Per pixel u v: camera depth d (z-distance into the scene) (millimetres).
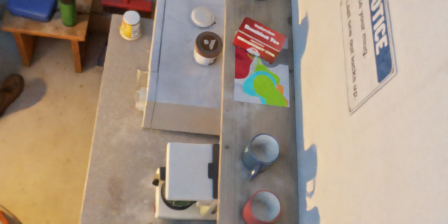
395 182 878
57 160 2706
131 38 2080
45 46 2979
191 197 1543
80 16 2619
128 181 1832
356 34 1107
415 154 826
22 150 2688
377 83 982
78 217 2603
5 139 2693
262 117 1448
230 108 1438
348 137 1093
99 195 1788
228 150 1381
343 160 1104
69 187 2658
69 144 2757
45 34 2545
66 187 2655
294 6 1619
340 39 1203
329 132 1203
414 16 880
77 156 2738
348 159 1079
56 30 2553
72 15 2496
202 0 1925
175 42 1818
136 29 2043
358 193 1014
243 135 1410
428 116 802
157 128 1921
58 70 2931
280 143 1425
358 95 1061
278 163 1397
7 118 2745
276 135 1433
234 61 1510
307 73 1414
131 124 1930
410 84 867
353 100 1082
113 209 1778
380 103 966
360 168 1018
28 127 2748
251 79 1495
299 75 1483
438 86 785
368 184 976
